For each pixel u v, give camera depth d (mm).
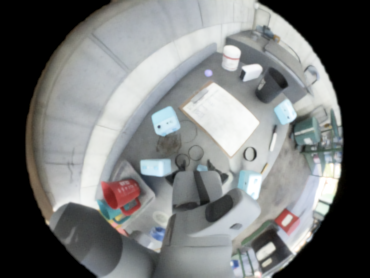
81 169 247
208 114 371
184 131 389
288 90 289
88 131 221
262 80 235
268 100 281
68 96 86
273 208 824
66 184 154
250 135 324
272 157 290
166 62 298
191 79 413
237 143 333
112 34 64
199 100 386
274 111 302
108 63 138
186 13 97
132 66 211
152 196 382
